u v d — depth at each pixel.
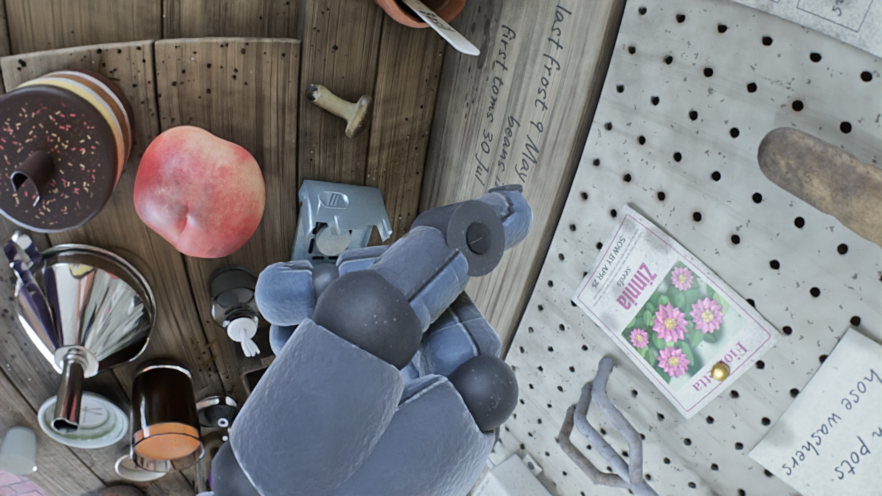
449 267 0.075
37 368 0.219
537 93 0.238
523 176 0.265
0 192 0.114
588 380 0.255
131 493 0.340
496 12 0.251
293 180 0.298
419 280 0.072
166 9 0.192
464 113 0.308
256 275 0.324
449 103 0.322
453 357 0.077
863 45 0.086
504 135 0.273
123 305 0.224
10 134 0.107
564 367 0.274
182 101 0.213
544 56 0.226
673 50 0.163
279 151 0.277
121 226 0.226
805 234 0.126
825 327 0.120
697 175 0.169
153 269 0.258
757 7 0.119
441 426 0.065
